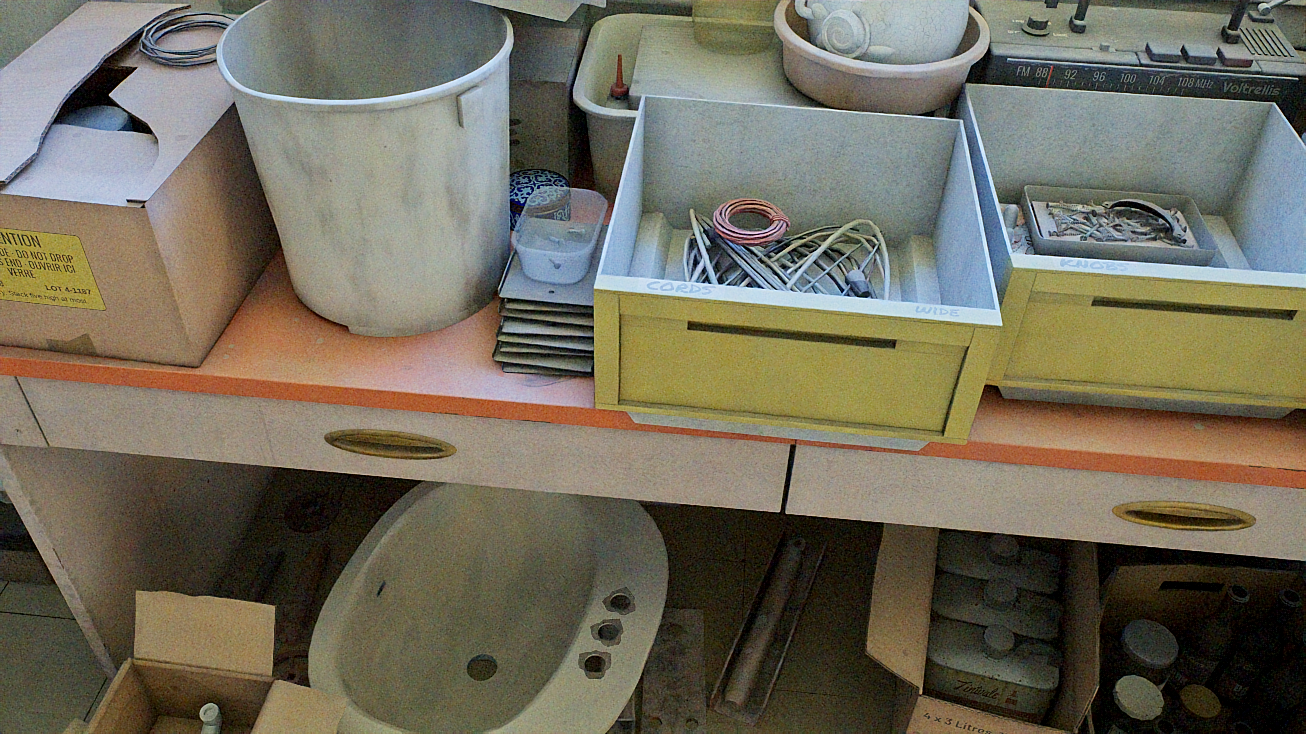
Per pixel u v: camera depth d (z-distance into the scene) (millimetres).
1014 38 1190
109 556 1383
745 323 889
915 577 1406
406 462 1108
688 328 911
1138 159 1205
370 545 1548
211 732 1318
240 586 1721
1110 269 920
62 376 1059
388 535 1565
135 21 1152
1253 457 992
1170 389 1001
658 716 1563
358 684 1473
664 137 1156
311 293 1076
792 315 878
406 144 943
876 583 1361
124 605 1430
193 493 1598
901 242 1208
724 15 1384
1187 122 1171
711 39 1293
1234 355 970
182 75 1091
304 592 1673
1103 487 1035
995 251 980
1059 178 1228
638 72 1226
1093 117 1176
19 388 1091
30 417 1118
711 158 1166
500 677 1595
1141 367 988
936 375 911
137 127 1316
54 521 1259
